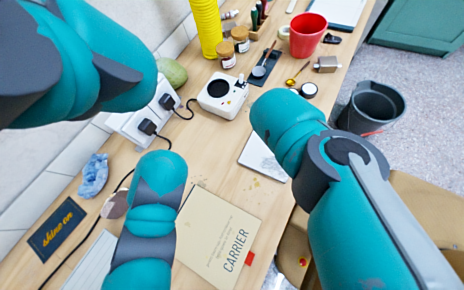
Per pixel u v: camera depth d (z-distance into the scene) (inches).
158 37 22.28
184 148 19.73
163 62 20.32
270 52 22.37
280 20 26.63
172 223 3.27
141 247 2.82
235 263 14.66
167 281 2.74
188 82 23.66
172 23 23.26
